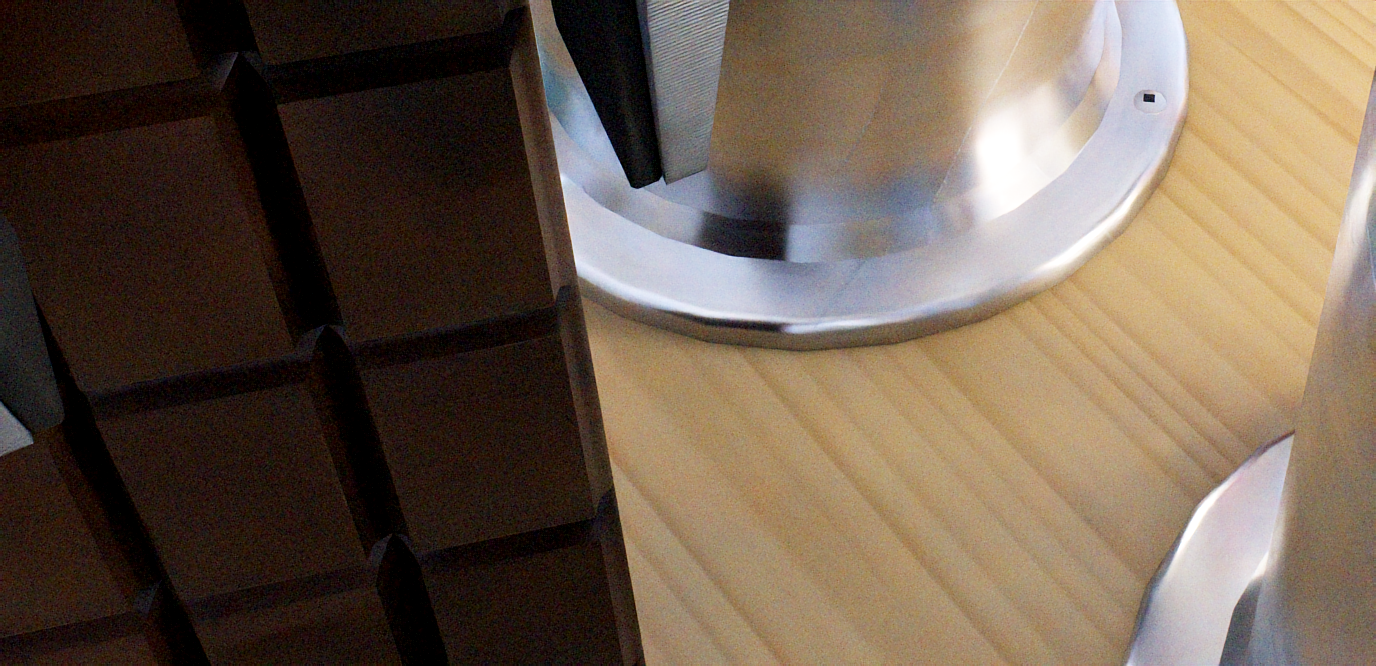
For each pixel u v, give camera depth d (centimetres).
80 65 11.2
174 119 11.6
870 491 21.9
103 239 12.1
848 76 22.1
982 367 23.2
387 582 15.6
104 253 12.2
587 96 23.7
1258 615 18.3
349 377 14.0
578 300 14.1
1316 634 15.7
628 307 23.6
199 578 14.7
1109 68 25.9
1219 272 24.3
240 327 12.9
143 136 11.6
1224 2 28.0
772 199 23.4
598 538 15.6
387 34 11.5
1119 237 24.7
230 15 11.6
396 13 11.4
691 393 22.9
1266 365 23.2
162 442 13.5
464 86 12.0
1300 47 27.3
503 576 15.6
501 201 12.7
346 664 15.9
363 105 11.9
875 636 20.6
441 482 14.6
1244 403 22.8
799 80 22.0
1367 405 13.9
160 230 12.2
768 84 22.1
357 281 12.9
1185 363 23.2
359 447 14.5
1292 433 22.0
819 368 23.2
